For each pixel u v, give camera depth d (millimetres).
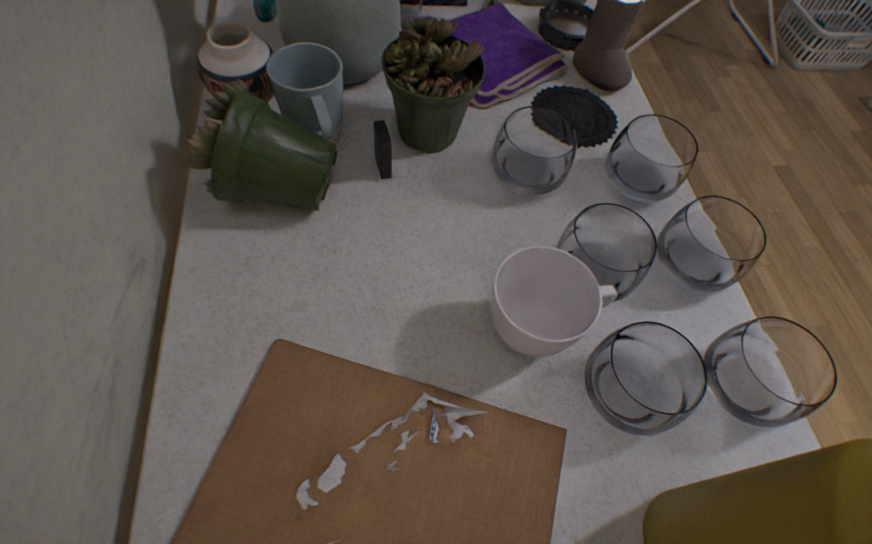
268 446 405
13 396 285
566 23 741
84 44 386
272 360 443
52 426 317
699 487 350
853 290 1508
